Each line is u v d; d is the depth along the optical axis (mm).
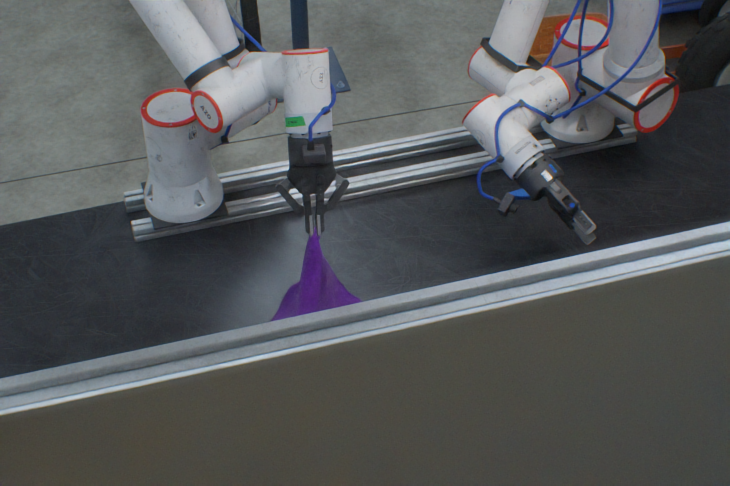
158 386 1286
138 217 2763
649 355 1453
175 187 2658
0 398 1281
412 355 1353
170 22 2435
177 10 2442
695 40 3841
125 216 2766
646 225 2711
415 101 4266
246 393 1323
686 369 1486
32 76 4418
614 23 2573
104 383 1281
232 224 2741
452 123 4180
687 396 1516
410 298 1356
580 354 1421
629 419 1512
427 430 1428
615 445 1534
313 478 1426
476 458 1479
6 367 2467
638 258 1403
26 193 3983
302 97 2417
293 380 1329
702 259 1387
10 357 2485
